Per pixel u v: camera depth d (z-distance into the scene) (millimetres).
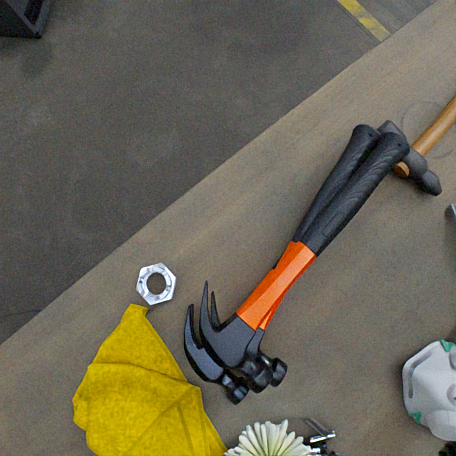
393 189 398
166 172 1352
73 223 1332
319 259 387
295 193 401
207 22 1460
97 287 391
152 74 1426
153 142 1374
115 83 1426
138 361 364
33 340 383
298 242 325
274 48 1427
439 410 315
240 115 1380
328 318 376
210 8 1472
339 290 381
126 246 398
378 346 369
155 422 352
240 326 307
